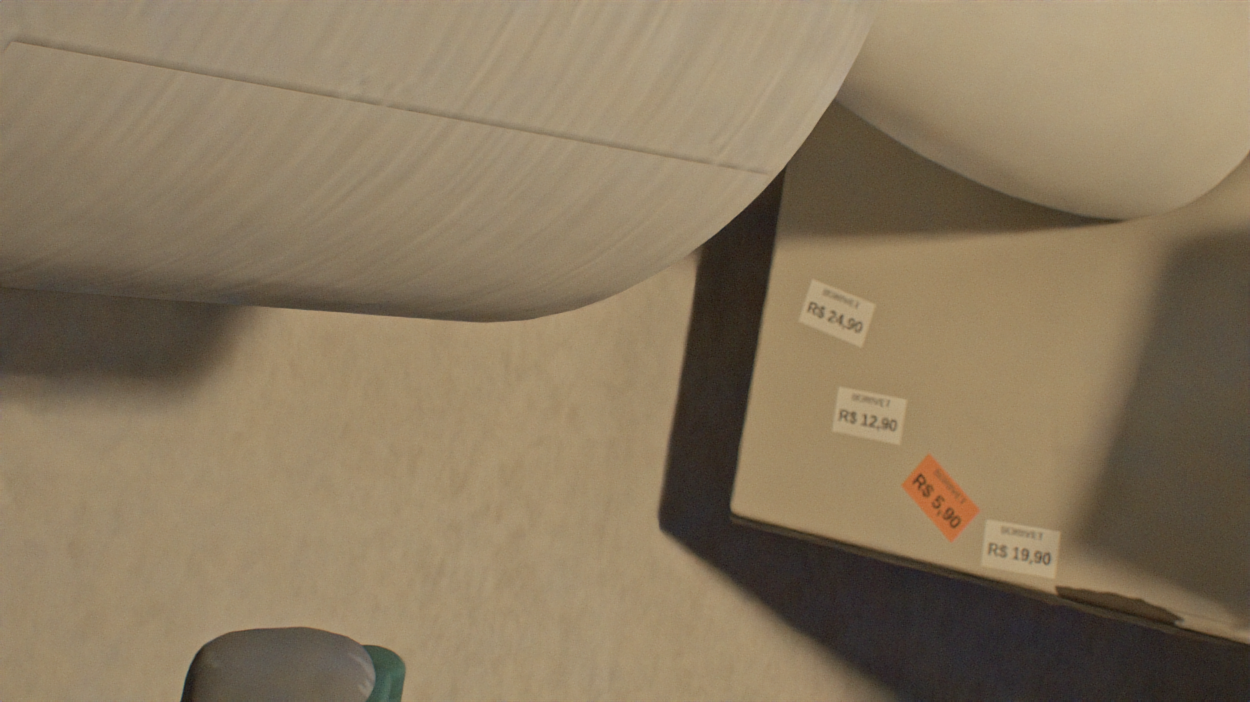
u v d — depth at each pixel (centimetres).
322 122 30.3
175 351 56.7
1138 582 61.7
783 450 67.9
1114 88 53.9
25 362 53.2
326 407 61.1
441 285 36.7
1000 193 64.4
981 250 64.6
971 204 64.9
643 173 35.8
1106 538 62.2
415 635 65.4
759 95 36.2
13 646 54.3
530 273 37.3
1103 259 62.6
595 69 33.1
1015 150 54.4
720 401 75.1
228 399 58.4
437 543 65.5
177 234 31.3
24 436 53.5
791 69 36.4
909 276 65.9
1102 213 60.4
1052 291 63.4
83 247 30.9
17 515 53.8
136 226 30.6
